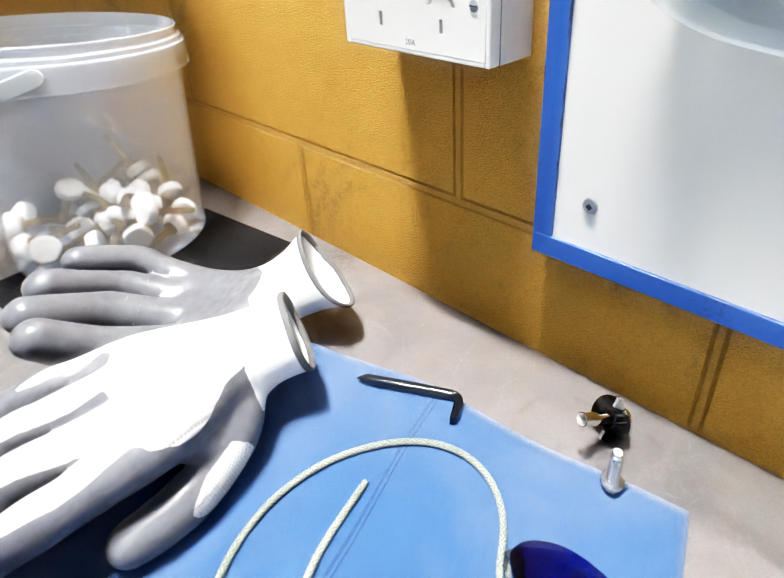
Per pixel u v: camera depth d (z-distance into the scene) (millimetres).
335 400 341
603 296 332
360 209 463
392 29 299
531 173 332
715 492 291
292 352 303
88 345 315
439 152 376
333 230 503
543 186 306
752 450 306
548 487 290
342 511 271
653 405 339
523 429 325
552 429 326
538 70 302
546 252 322
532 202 340
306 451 307
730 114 231
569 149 288
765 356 280
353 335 398
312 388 349
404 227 433
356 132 427
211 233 520
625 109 260
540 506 280
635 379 341
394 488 288
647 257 282
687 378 315
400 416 331
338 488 287
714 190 247
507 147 337
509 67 314
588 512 278
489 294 398
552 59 272
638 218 277
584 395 351
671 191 260
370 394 346
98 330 324
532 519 274
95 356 274
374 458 304
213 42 514
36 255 435
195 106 588
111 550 237
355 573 249
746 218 242
